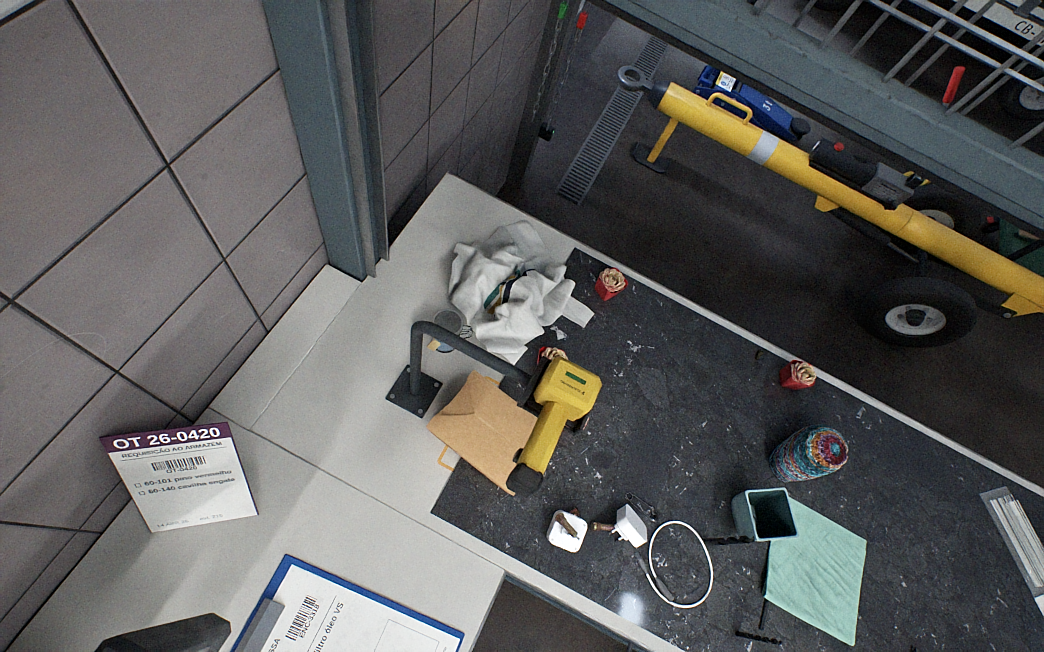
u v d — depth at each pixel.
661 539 0.976
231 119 0.634
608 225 2.441
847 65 0.367
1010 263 2.268
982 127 0.370
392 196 1.236
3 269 0.468
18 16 0.386
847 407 1.182
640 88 2.332
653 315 1.176
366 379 0.989
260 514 0.862
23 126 0.425
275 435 0.916
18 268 0.481
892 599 1.020
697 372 1.139
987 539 1.118
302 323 1.008
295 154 0.792
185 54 0.531
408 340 1.037
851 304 2.550
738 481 1.055
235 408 0.921
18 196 0.449
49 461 0.637
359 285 1.065
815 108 0.437
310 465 0.908
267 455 0.900
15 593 0.699
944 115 0.366
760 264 2.535
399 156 1.157
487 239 1.173
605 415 1.054
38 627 0.748
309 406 0.948
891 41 3.613
